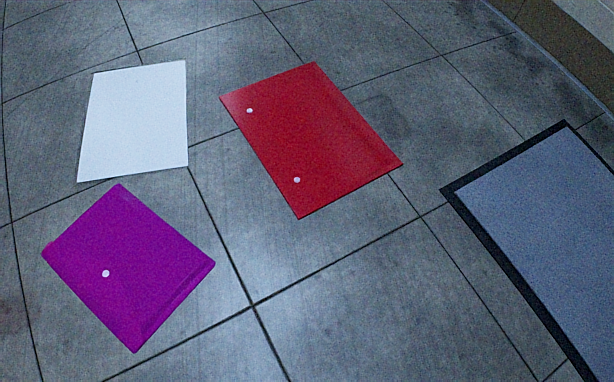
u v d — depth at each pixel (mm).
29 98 690
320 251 574
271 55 788
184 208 594
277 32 828
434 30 880
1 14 839
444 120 730
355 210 615
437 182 655
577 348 515
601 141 744
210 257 557
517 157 688
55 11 840
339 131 688
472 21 917
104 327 494
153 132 664
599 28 671
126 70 740
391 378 491
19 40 782
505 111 759
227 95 711
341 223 601
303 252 571
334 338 512
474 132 721
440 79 790
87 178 607
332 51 809
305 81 746
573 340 521
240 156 652
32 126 656
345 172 643
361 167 651
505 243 595
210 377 475
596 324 535
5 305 492
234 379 476
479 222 612
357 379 487
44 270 525
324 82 750
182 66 754
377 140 686
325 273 557
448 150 693
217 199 606
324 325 520
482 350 516
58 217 569
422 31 874
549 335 531
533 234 607
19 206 573
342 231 594
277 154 650
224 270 548
